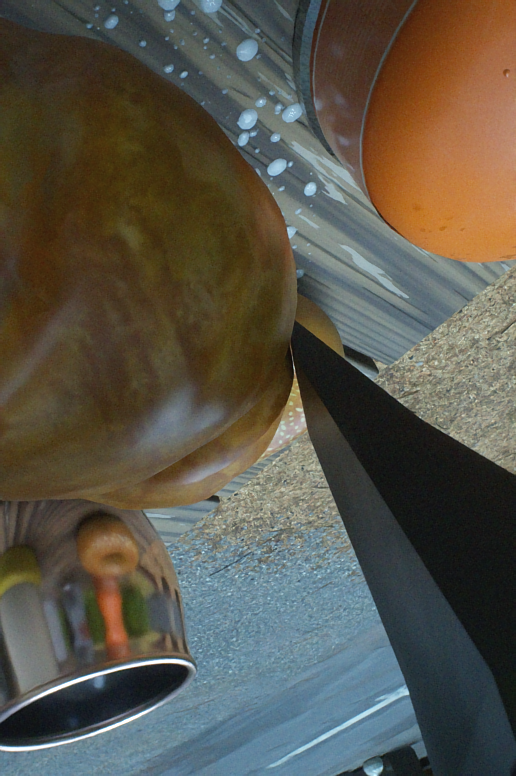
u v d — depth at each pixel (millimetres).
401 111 161
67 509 288
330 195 245
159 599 281
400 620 88
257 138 216
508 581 63
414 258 289
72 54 75
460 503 73
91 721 314
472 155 161
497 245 189
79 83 72
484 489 74
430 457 81
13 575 269
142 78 76
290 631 2919
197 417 84
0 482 85
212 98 200
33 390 75
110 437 80
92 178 69
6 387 74
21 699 247
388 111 163
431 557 67
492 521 70
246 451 116
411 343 338
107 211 69
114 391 76
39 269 70
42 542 275
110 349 74
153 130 73
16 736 292
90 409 77
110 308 72
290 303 95
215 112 204
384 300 304
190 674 292
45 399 76
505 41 145
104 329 73
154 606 277
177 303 74
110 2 171
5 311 72
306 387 106
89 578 268
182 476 113
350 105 176
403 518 72
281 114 212
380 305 306
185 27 182
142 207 71
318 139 217
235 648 2829
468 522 70
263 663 3164
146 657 260
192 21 181
